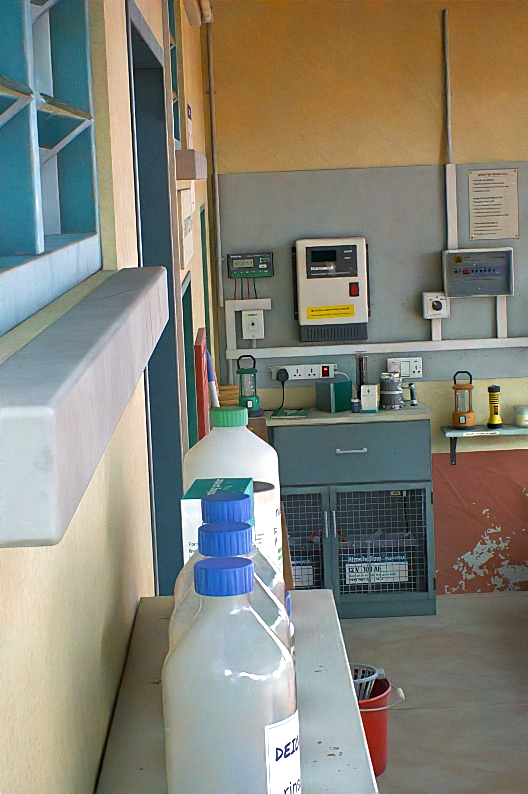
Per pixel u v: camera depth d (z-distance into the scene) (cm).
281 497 769.3
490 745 571.4
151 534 228.7
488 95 750.3
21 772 95.7
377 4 745.0
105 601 154.1
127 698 158.4
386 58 747.8
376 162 753.2
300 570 747.0
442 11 745.7
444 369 762.7
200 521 160.4
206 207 724.1
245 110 749.8
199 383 457.0
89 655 137.3
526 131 752.3
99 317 121.2
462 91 749.9
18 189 129.1
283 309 758.6
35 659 103.8
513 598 764.3
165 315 182.8
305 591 196.3
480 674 651.9
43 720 106.4
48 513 74.2
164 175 328.0
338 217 754.1
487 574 775.9
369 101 750.0
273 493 176.4
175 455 334.5
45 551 111.1
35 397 76.9
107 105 184.6
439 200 753.7
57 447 74.3
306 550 746.1
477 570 775.6
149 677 164.9
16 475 74.0
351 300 748.0
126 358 119.7
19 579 98.3
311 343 760.6
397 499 770.0
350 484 733.7
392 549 736.1
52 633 113.0
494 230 755.5
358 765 137.9
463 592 776.7
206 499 138.4
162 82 325.9
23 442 73.9
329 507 770.1
